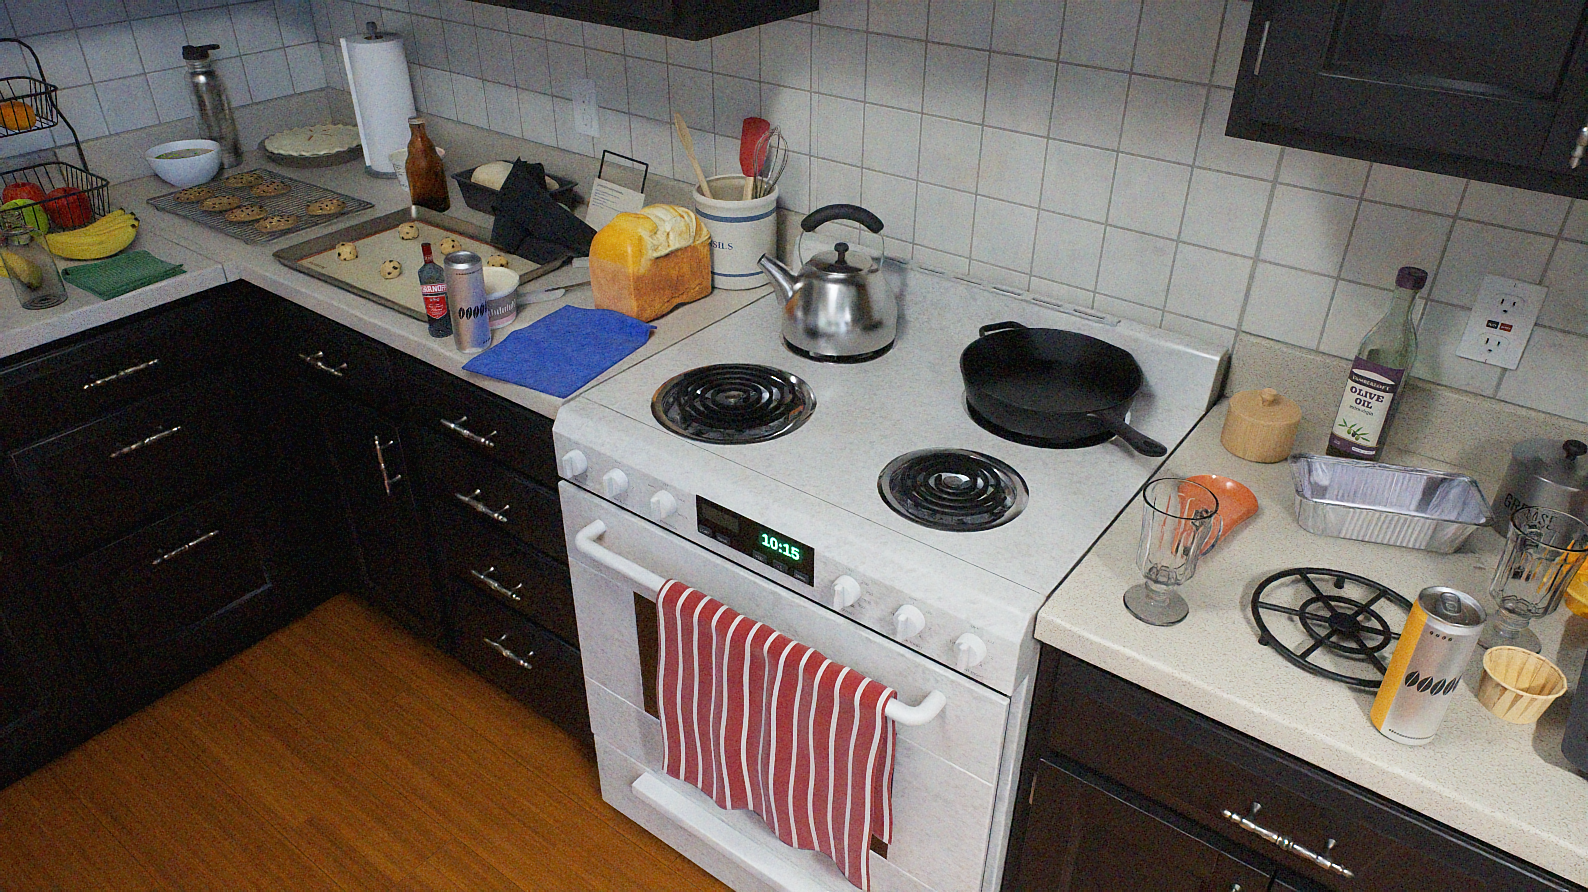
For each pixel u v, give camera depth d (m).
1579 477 1.254
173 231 2.167
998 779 1.365
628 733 1.833
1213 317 1.596
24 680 2.006
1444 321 1.410
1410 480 1.350
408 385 1.915
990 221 1.753
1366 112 1.074
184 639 2.233
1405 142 1.065
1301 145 1.141
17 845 2.018
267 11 2.560
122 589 2.098
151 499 2.080
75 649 2.076
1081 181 1.630
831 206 1.660
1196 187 1.530
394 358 1.905
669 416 1.597
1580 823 0.967
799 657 1.357
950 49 1.667
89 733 2.234
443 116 2.505
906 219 1.850
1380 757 1.030
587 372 1.664
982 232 1.771
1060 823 1.348
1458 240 1.361
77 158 2.325
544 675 2.033
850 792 1.404
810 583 1.376
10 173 2.235
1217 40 1.432
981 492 1.380
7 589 1.922
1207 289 1.583
